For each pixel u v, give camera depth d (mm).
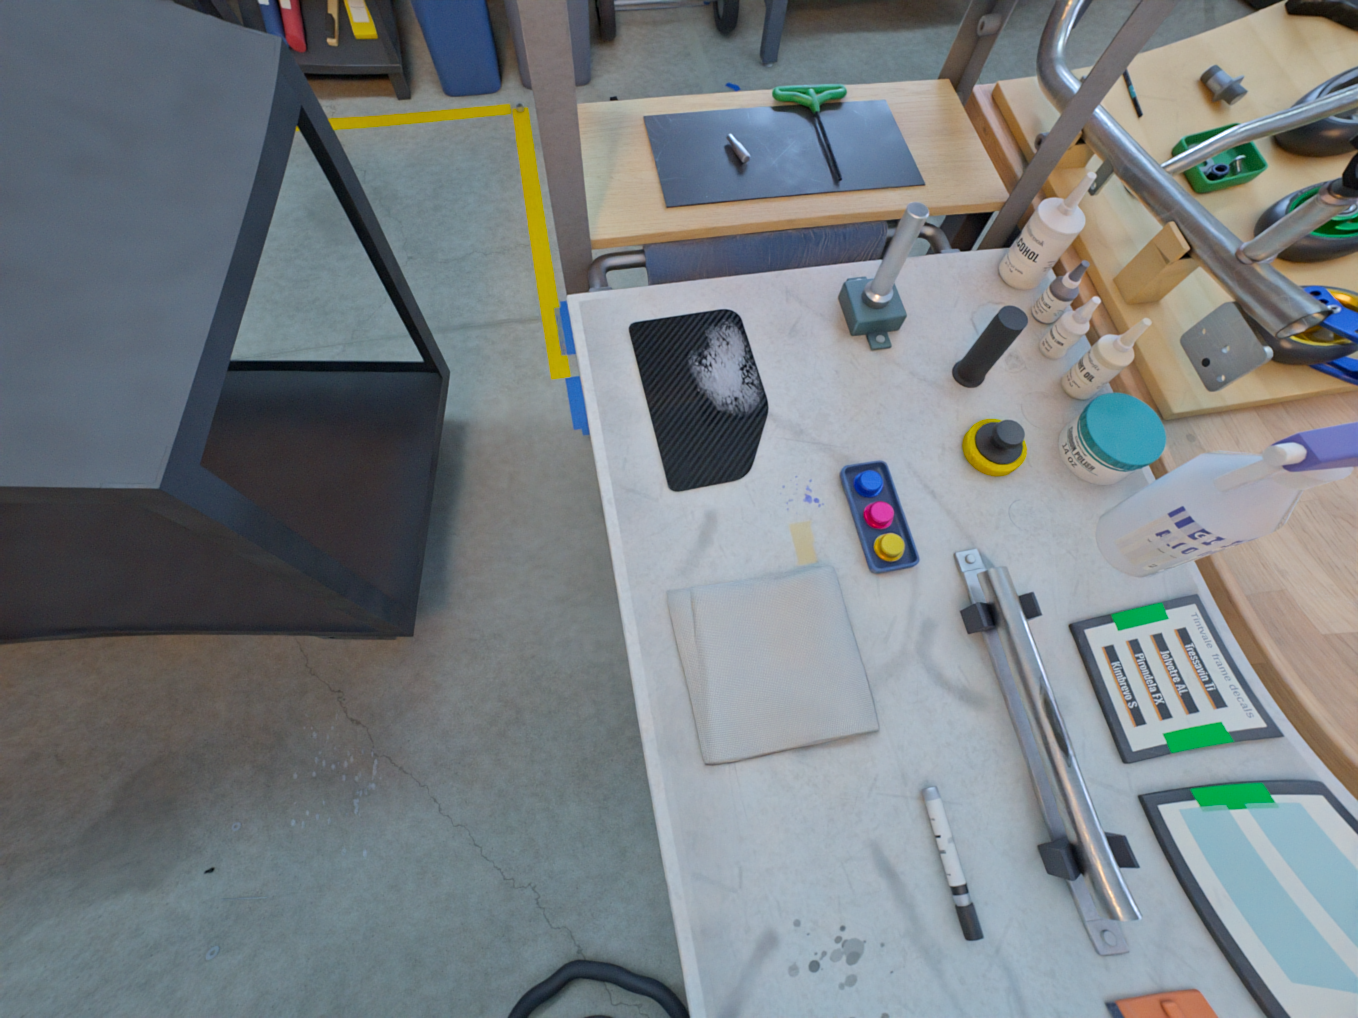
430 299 1845
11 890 1320
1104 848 551
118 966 1280
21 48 777
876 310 767
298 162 2005
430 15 1913
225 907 1302
